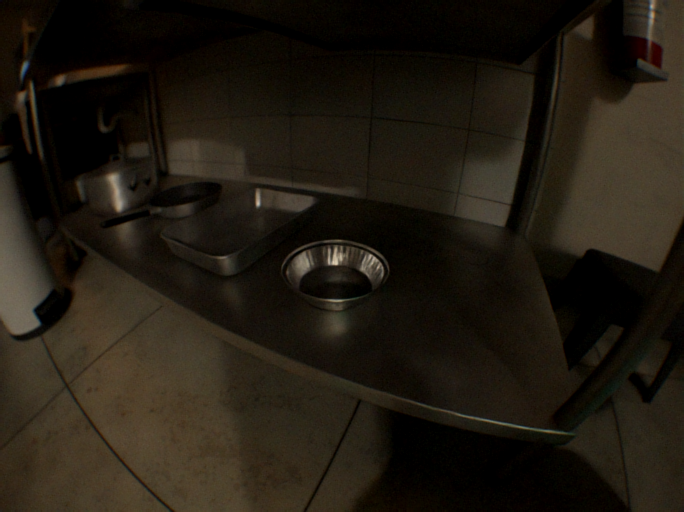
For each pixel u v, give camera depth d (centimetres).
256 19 36.5
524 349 36.2
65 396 39.5
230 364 58.9
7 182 38.9
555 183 67.2
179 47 81.5
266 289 47.8
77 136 106.3
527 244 67.2
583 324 48.7
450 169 78.2
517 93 59.9
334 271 53.3
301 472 39.1
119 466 31.5
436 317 43.0
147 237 63.2
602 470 30.6
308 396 53.5
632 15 26.7
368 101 77.5
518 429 25.7
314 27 42.8
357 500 35.0
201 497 31.7
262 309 43.2
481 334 39.5
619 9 29.4
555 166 65.0
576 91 52.4
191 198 88.3
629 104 45.6
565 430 23.4
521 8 21.5
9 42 120.4
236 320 40.6
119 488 27.6
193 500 30.8
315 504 34.0
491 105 64.6
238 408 49.3
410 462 41.2
